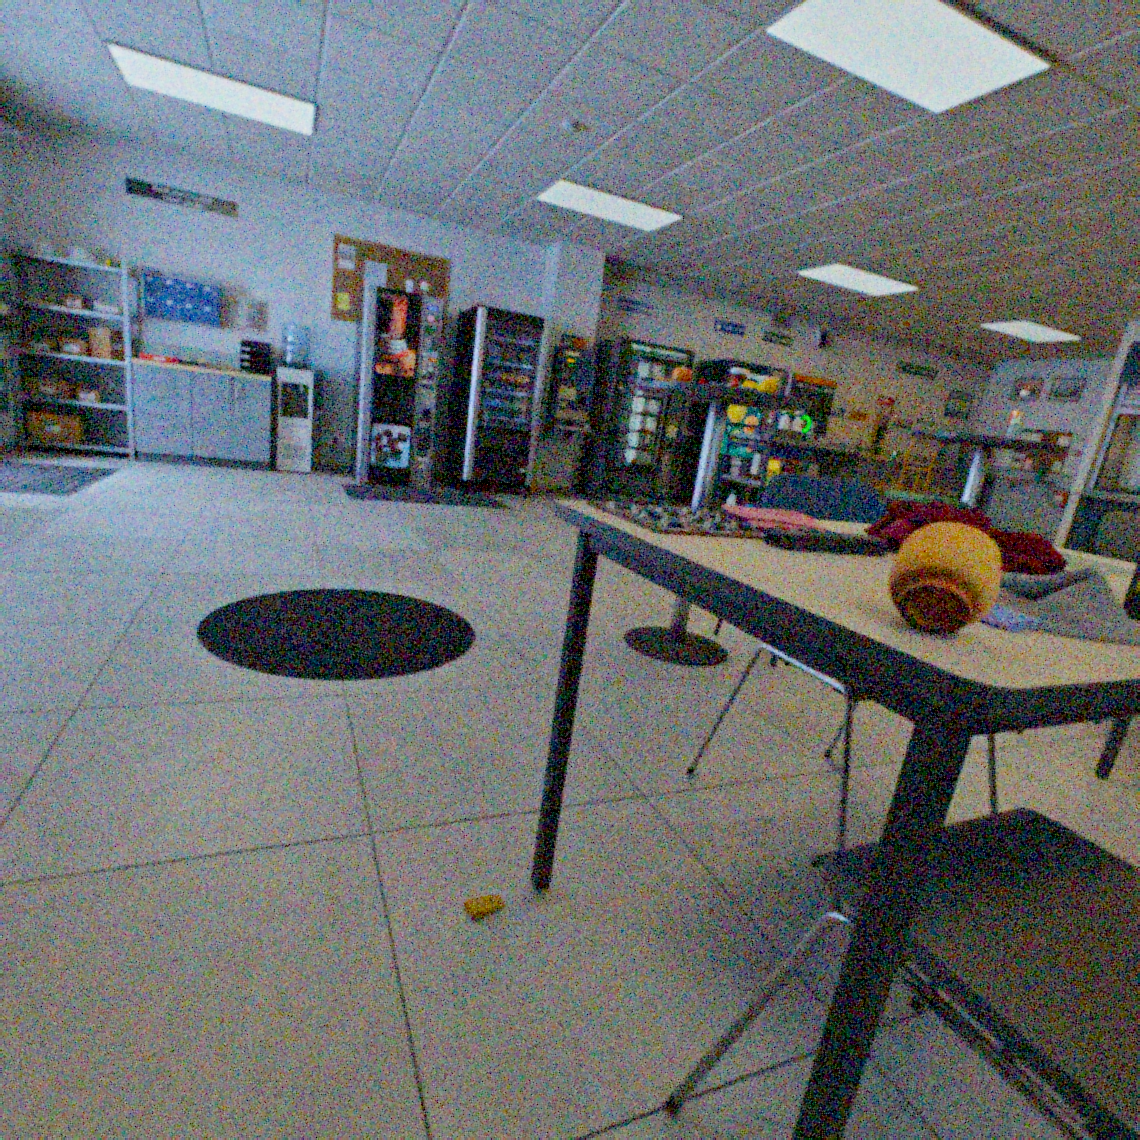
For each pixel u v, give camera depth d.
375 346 5.949
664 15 2.890
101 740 1.511
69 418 5.624
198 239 5.901
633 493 7.589
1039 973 0.581
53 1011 0.878
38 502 3.772
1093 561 1.196
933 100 3.238
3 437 5.237
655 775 1.684
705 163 4.391
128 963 0.962
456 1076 0.864
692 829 1.474
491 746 1.717
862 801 1.696
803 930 1.211
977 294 6.669
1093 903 0.688
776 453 5.574
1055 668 0.476
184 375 5.728
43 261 5.511
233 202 5.919
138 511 3.878
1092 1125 0.472
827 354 8.978
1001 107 3.250
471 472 6.552
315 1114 0.797
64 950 0.969
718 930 1.183
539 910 1.172
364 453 6.203
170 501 4.289
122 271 5.429
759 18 2.823
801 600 0.581
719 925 1.195
